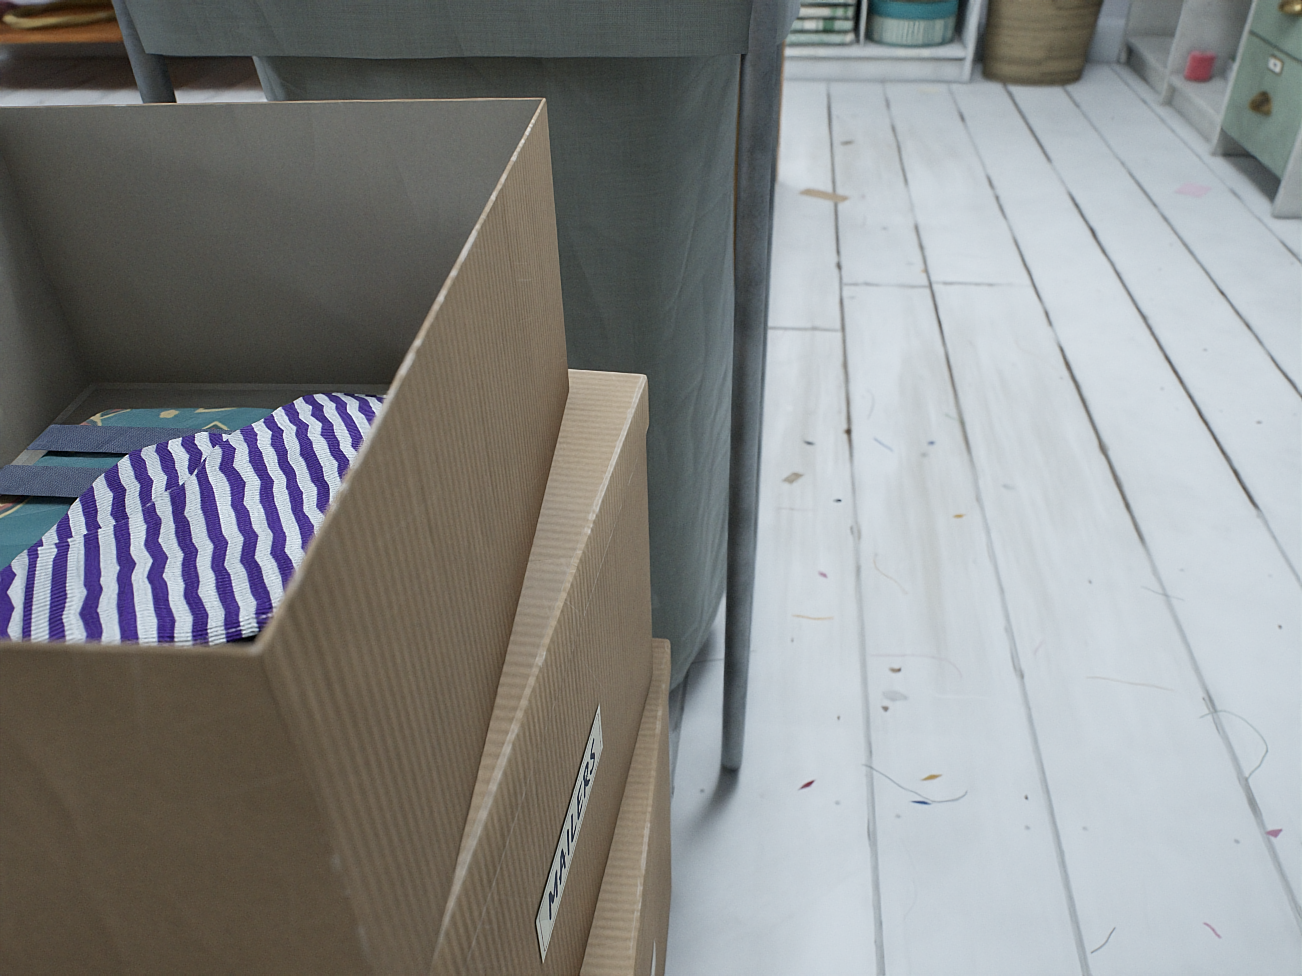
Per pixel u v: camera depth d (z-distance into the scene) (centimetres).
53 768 19.8
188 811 20.4
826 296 192.3
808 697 110.6
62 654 17.8
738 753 97.7
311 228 50.2
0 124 47.9
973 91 306.6
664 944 83.6
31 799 20.5
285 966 23.9
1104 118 281.4
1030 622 119.2
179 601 35.5
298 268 51.5
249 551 37.9
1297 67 211.6
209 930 23.1
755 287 68.5
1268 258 202.1
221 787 19.8
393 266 51.2
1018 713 108.0
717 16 58.2
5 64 371.9
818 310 187.5
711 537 99.6
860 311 186.7
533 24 59.4
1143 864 92.9
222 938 23.3
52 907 22.9
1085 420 154.7
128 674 18.0
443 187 48.6
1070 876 92.1
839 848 95.2
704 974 85.6
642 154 69.0
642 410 55.6
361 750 22.6
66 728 19.0
